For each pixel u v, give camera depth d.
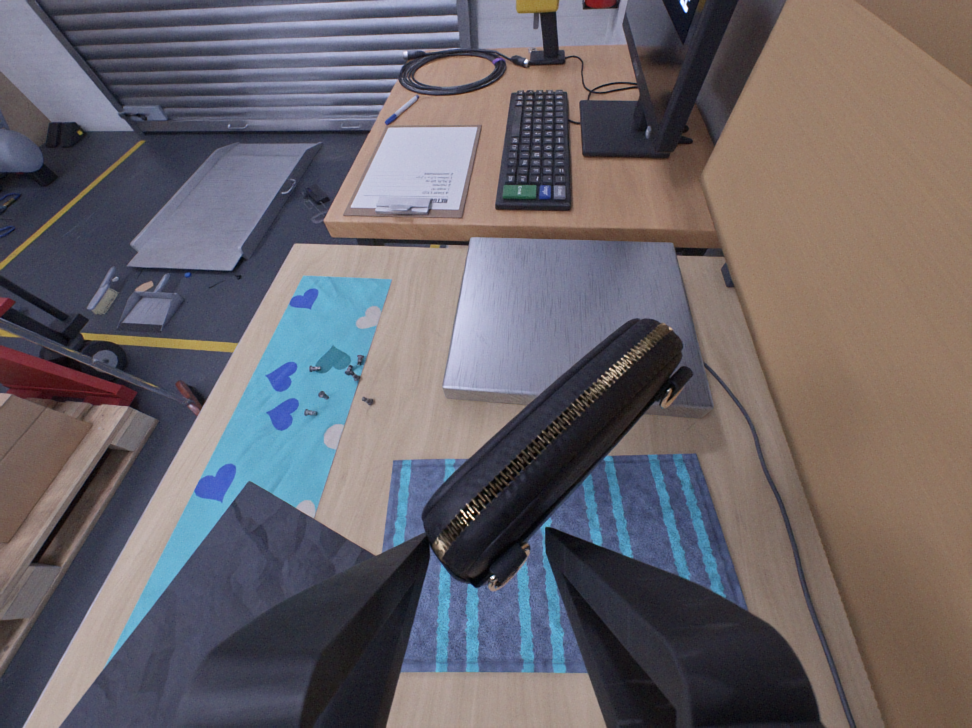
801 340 0.204
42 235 2.204
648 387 0.112
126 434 1.351
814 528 0.373
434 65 1.008
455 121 0.832
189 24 2.193
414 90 0.919
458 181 0.699
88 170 2.590
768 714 0.052
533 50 1.000
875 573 0.156
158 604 0.371
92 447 1.272
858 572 0.163
